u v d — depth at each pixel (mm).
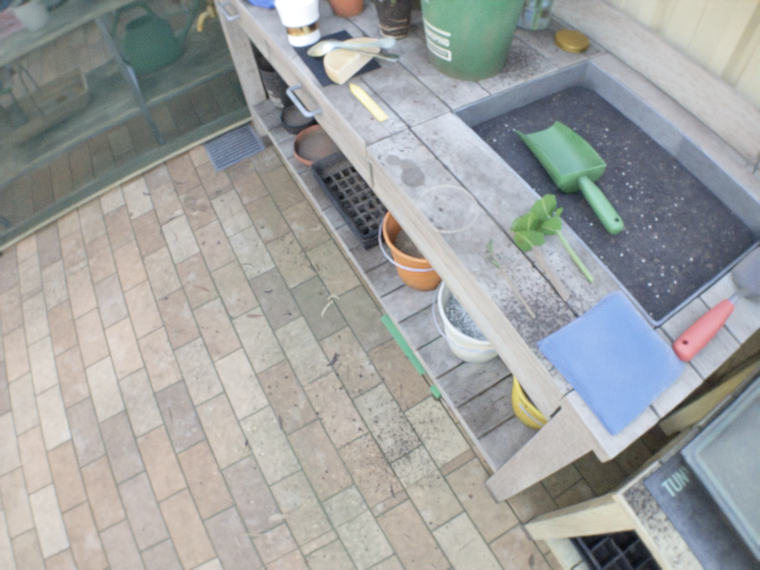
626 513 582
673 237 728
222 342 1602
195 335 1621
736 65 748
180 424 1464
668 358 551
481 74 842
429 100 834
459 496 1315
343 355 1554
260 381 1527
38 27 1307
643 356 562
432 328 1318
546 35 935
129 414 1487
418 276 1283
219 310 1664
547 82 879
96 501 1344
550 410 673
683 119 791
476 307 751
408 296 1371
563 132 827
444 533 1268
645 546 984
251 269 1740
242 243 1797
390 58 825
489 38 762
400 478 1352
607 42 888
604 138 847
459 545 1248
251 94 1802
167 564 1249
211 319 1648
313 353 1563
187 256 1791
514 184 726
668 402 542
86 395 1527
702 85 743
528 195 713
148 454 1417
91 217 1938
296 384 1514
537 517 1179
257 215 1865
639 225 744
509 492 1100
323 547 1267
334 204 1465
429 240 797
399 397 1474
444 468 1358
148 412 1489
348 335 1588
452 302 1203
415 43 932
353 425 1439
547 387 595
